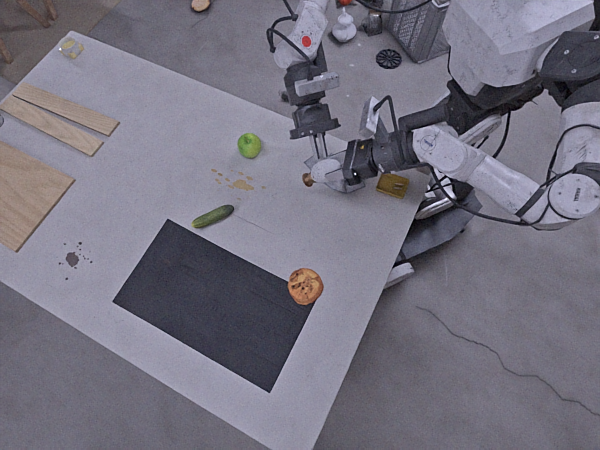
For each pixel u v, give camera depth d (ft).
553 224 2.183
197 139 4.118
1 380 5.684
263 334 3.305
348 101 7.528
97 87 4.448
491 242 6.313
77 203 3.858
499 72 2.657
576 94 2.249
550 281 6.031
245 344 3.276
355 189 3.815
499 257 6.209
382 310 5.935
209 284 3.491
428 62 7.865
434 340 5.738
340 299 3.406
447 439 5.224
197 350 3.269
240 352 3.252
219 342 3.289
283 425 3.029
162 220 3.757
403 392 5.473
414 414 5.358
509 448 5.157
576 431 5.207
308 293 3.389
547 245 6.264
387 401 5.434
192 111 4.268
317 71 2.800
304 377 3.163
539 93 3.694
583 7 2.347
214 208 3.791
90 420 5.443
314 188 3.846
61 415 5.477
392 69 7.817
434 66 7.819
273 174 3.922
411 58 7.920
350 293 3.424
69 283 3.534
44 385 5.642
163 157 4.042
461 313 5.881
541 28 2.357
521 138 7.085
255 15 8.545
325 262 3.543
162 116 4.253
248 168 3.959
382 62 7.833
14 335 5.941
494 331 5.762
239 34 8.328
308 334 3.297
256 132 4.131
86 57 4.641
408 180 3.801
